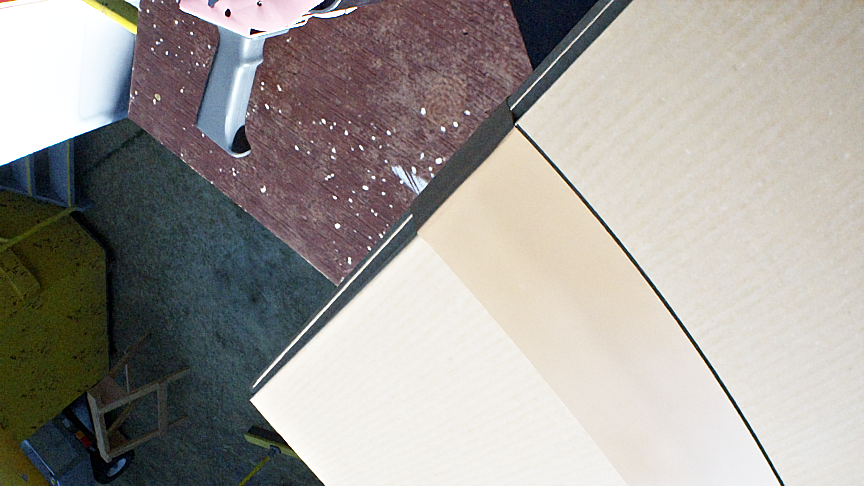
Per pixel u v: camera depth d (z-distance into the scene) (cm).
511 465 12.7
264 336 334.6
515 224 9.5
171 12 48.1
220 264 326.3
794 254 6.6
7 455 40.3
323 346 15.0
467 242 10.4
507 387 11.7
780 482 8.2
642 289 8.6
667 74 6.7
